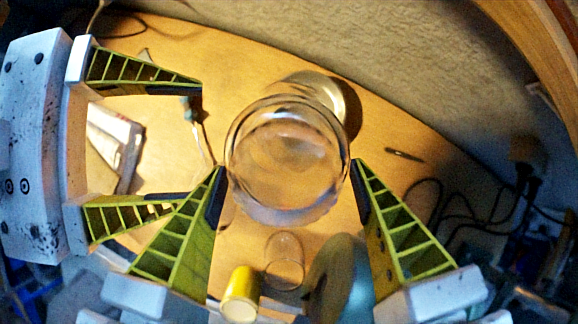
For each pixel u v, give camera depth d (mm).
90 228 66
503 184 459
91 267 405
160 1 340
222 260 414
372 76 383
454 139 443
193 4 336
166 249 70
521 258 1118
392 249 57
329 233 426
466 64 208
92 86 69
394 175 432
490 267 369
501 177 458
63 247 56
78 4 369
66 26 361
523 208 557
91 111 355
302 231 423
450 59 220
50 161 54
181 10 371
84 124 87
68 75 56
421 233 62
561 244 251
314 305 290
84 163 89
